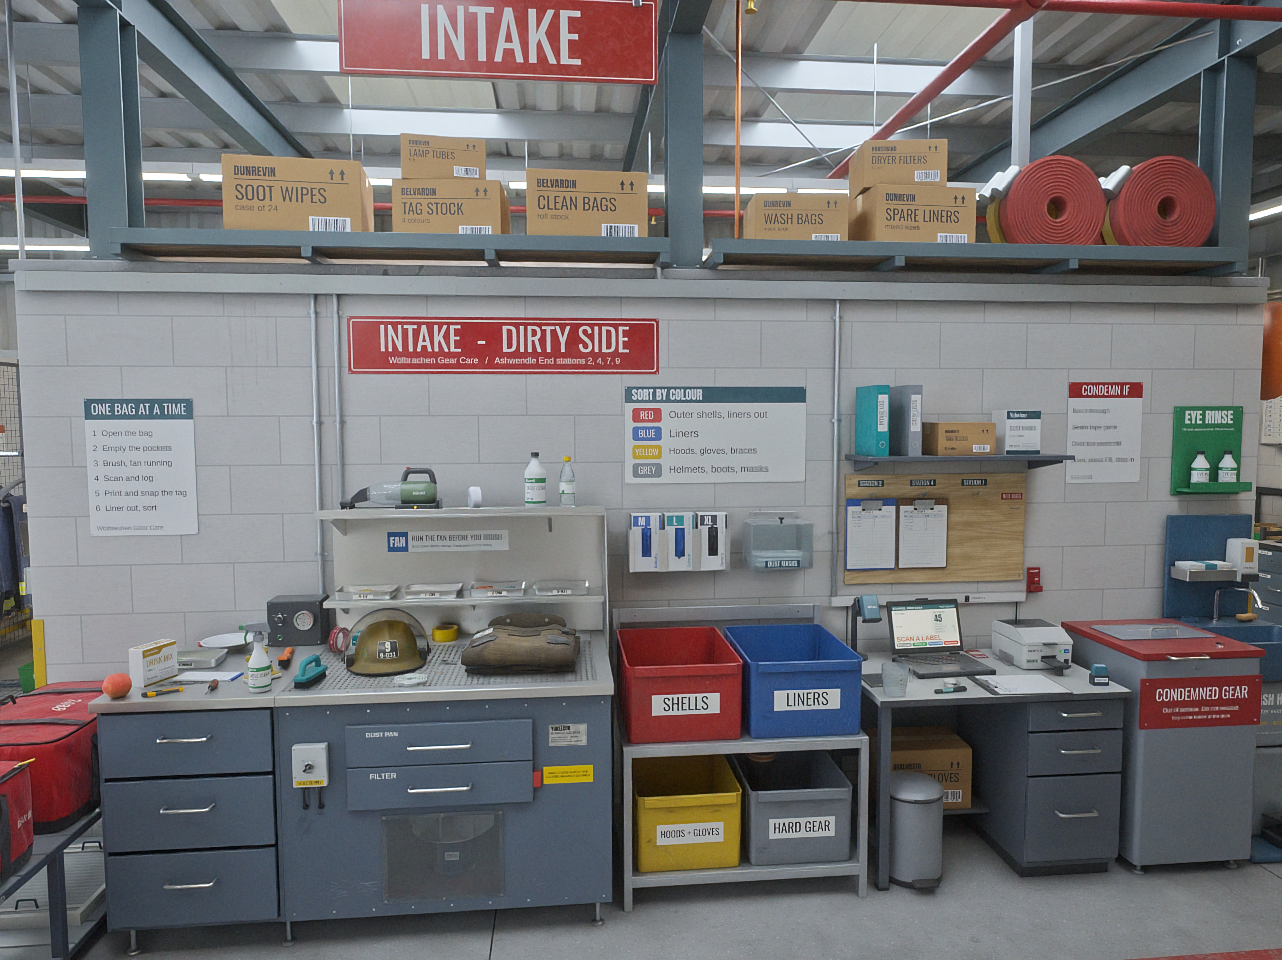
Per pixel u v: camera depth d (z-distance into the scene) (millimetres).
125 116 3466
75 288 3290
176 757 2737
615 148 6375
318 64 4541
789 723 3105
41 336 3339
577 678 2928
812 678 3099
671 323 3586
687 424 3620
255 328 3418
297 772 2762
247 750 2759
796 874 3123
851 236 3837
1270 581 6013
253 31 4443
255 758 2763
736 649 3339
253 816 2776
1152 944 2865
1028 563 3825
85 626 3433
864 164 3610
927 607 3656
